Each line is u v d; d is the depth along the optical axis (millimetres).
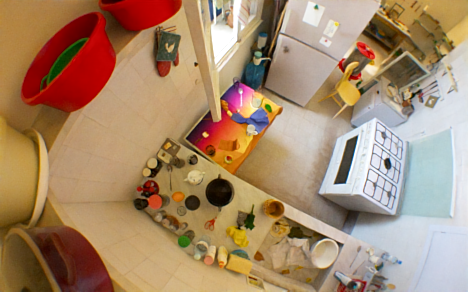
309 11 1039
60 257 133
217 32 1518
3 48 139
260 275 959
